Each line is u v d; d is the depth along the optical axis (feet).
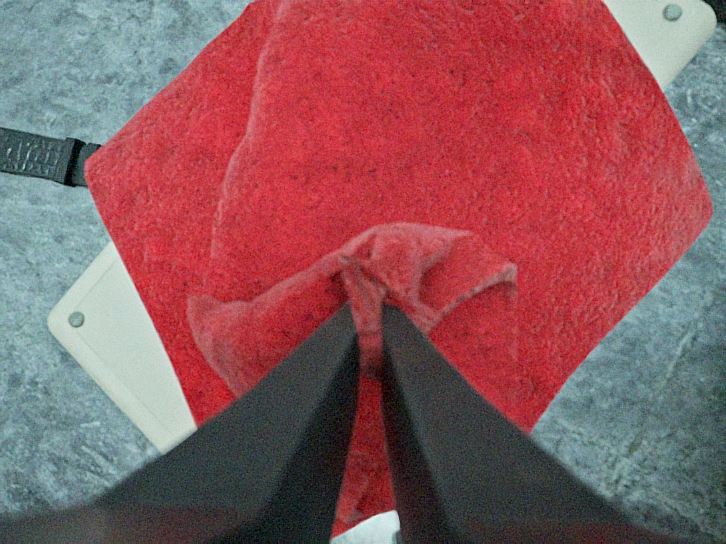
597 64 0.414
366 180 0.394
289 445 0.168
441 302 0.338
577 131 0.421
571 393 0.601
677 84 0.622
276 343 0.332
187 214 0.450
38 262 0.721
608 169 0.431
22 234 0.730
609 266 0.453
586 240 0.441
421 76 0.386
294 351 0.238
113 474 0.670
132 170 0.456
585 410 0.596
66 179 0.714
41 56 0.759
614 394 0.594
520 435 0.173
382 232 0.314
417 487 0.183
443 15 0.384
